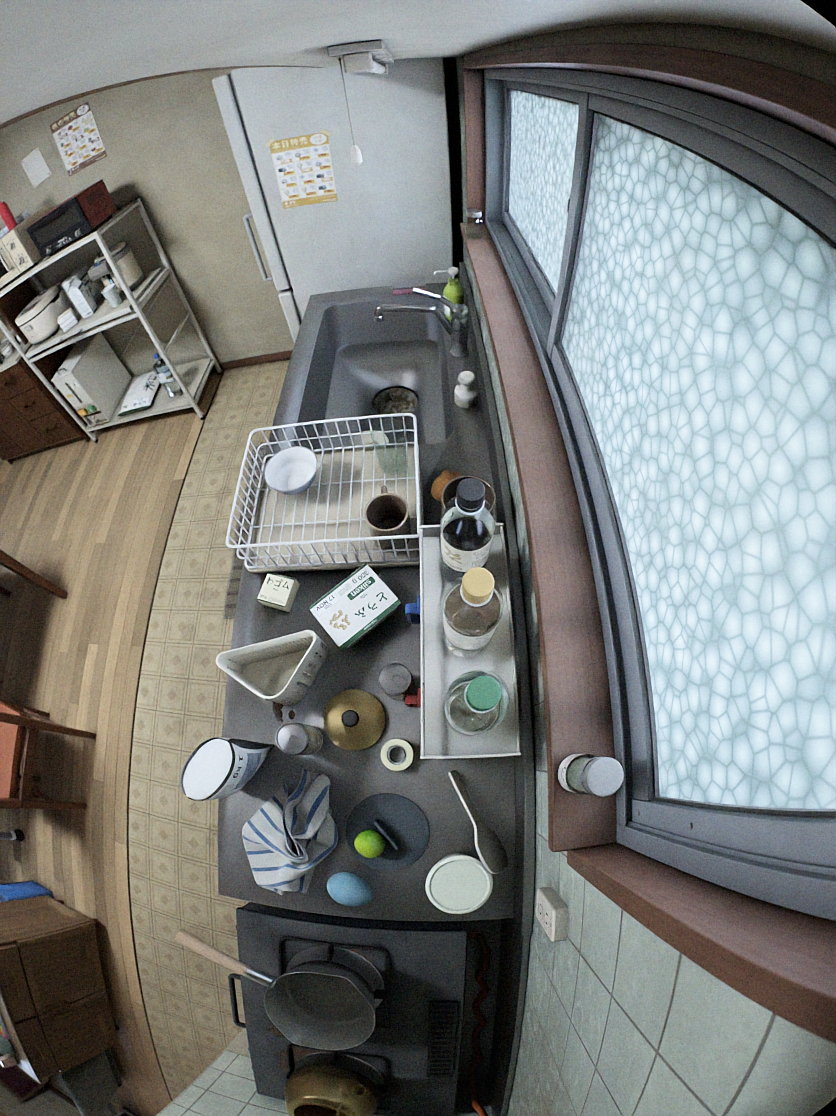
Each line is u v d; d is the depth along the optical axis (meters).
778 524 0.193
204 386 2.363
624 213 0.298
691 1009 0.096
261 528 0.869
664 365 0.311
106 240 1.420
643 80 0.134
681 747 0.300
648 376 0.345
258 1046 0.410
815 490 0.157
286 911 0.596
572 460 0.550
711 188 0.162
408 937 0.534
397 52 0.385
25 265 1.084
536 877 0.494
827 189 0.061
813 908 0.084
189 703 1.537
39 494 2.185
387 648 0.763
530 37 0.189
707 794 0.246
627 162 0.250
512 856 0.584
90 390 1.935
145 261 1.608
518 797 0.598
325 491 0.918
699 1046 0.069
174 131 0.984
